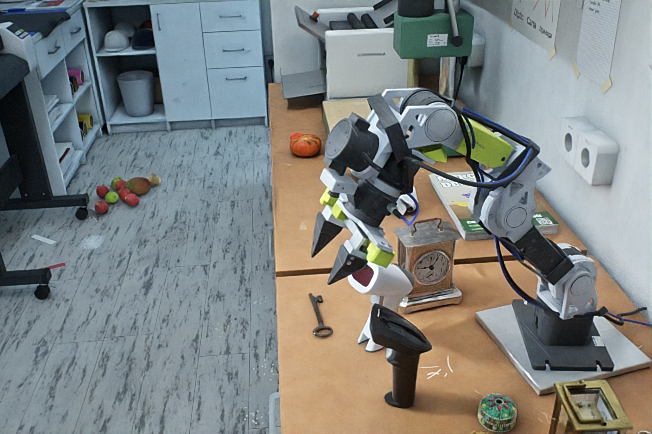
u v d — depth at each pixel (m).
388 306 1.079
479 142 0.837
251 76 4.389
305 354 1.100
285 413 0.983
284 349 1.113
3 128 3.159
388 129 0.782
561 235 1.421
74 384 2.340
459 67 2.285
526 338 1.085
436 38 1.755
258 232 3.273
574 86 1.415
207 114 4.490
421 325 1.160
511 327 1.126
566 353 1.049
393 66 2.049
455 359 1.079
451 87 1.868
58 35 3.634
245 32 4.246
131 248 3.168
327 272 1.339
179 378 2.355
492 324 1.135
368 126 0.804
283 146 1.908
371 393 1.015
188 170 3.961
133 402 2.254
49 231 3.338
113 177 3.901
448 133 0.808
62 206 3.376
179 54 4.277
